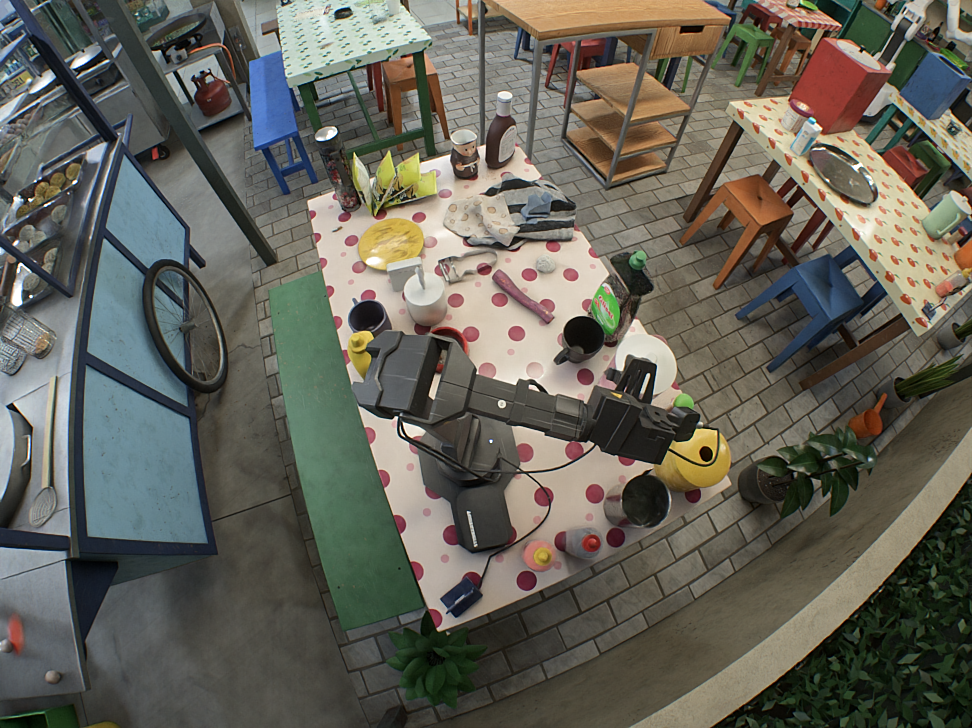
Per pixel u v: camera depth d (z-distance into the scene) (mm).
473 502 748
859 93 1192
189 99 2536
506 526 770
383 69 2038
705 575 1347
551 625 1295
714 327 1805
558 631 1285
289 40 1703
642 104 1816
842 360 1397
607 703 884
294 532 1427
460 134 1102
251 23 3498
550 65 2478
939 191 2428
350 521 1052
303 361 1258
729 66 2982
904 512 903
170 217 1609
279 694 1154
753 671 764
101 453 831
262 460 1545
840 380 1681
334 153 927
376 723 1131
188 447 1262
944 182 2456
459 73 2739
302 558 1386
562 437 460
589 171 2234
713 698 744
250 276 1941
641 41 1433
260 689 1156
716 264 1968
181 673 1149
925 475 989
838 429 1146
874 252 1101
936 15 2050
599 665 1152
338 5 1893
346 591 970
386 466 830
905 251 1113
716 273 1944
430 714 1152
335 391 1215
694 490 799
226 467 1527
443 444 666
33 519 604
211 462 1533
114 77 1792
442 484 806
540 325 970
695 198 1944
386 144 2115
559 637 1273
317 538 1029
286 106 1898
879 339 1200
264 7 3712
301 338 1293
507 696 1184
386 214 1125
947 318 1849
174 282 1519
